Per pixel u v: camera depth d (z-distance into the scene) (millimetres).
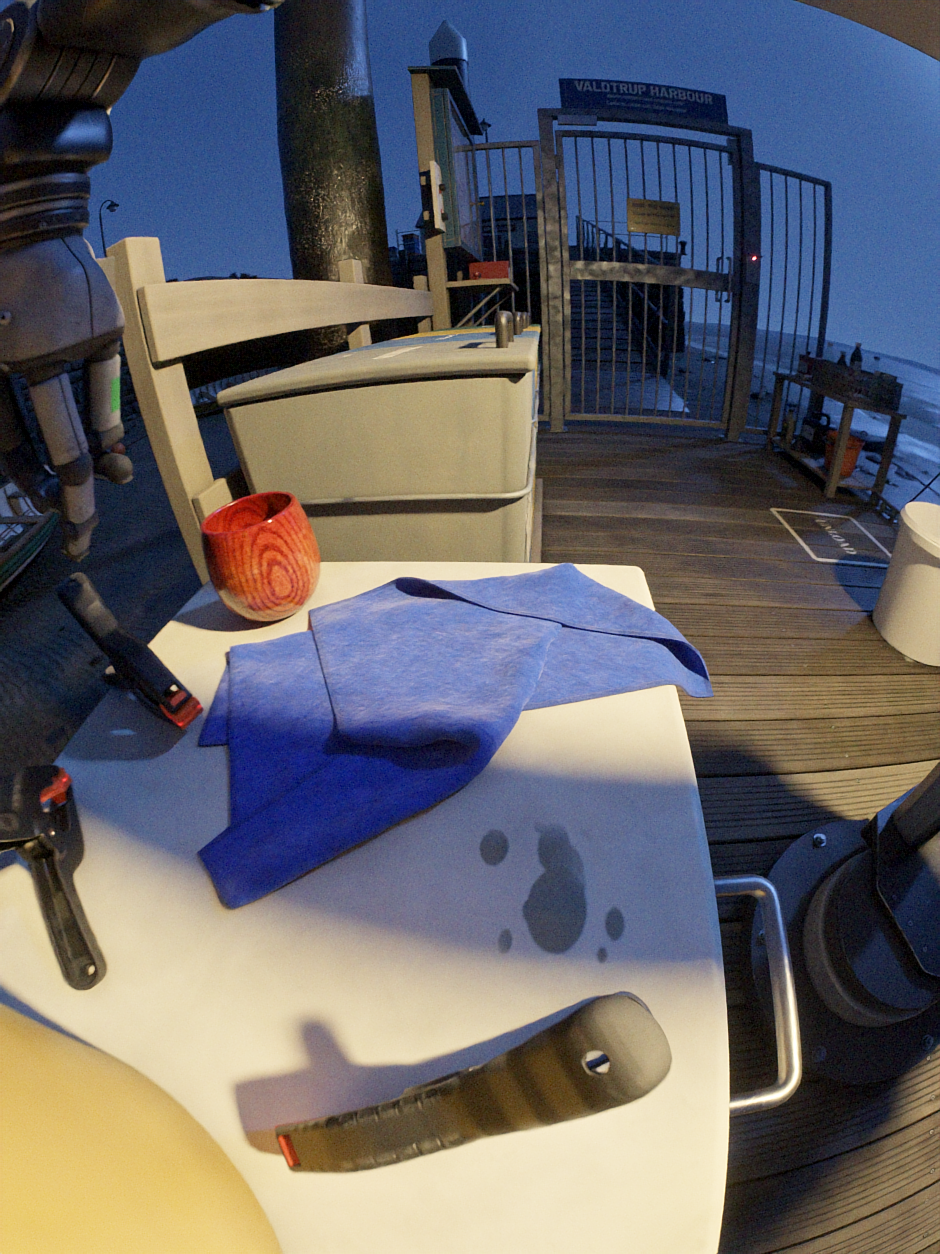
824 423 2136
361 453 515
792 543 1529
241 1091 120
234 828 235
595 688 313
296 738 291
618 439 2639
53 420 138
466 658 342
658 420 2699
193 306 443
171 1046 131
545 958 177
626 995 150
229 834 231
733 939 551
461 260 2107
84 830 227
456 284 1634
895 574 984
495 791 256
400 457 513
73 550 189
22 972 138
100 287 127
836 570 1358
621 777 256
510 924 193
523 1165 99
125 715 315
